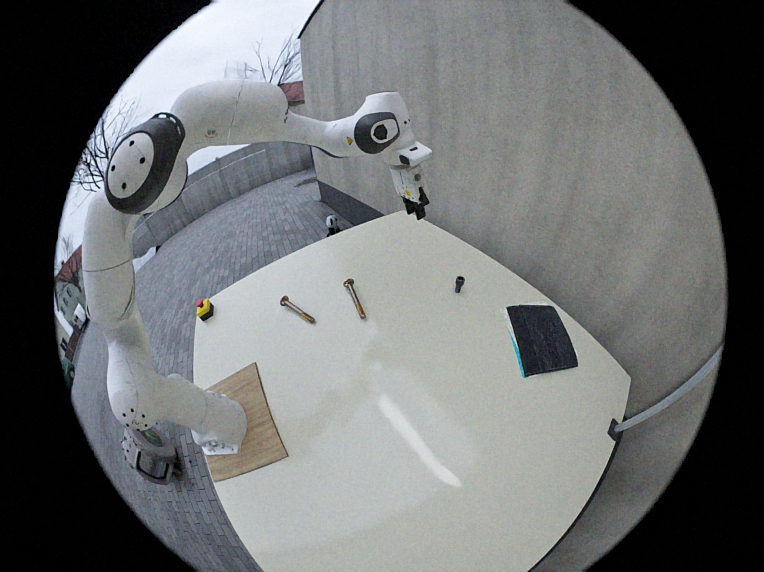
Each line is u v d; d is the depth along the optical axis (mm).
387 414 407
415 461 325
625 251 353
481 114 606
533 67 256
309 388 451
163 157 67
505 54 288
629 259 344
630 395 357
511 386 422
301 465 308
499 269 746
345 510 237
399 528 206
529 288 663
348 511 236
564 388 380
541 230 684
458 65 483
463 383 448
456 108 680
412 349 527
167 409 141
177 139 76
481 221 962
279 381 459
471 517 205
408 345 536
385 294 674
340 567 108
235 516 148
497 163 705
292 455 322
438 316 600
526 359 457
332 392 446
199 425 216
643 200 206
